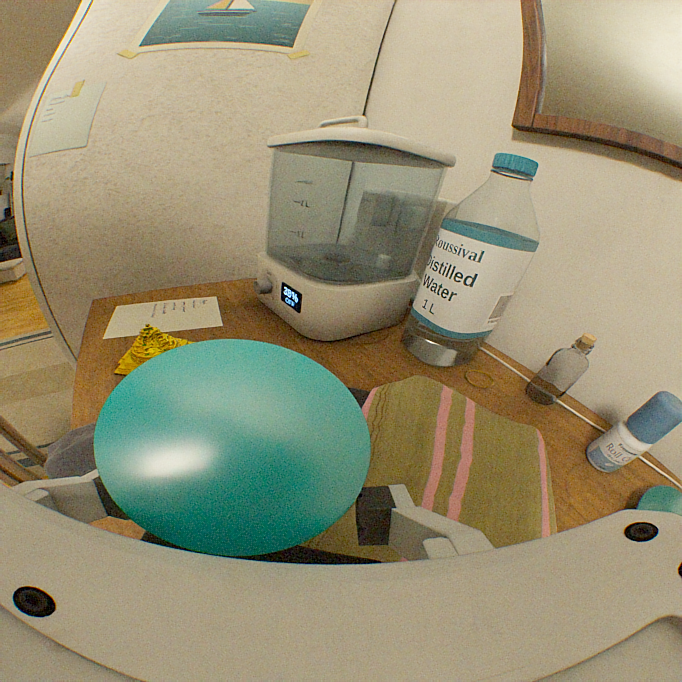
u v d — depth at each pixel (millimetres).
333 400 82
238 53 233
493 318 278
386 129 416
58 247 336
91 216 339
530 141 249
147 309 344
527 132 245
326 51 284
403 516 62
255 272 582
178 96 264
